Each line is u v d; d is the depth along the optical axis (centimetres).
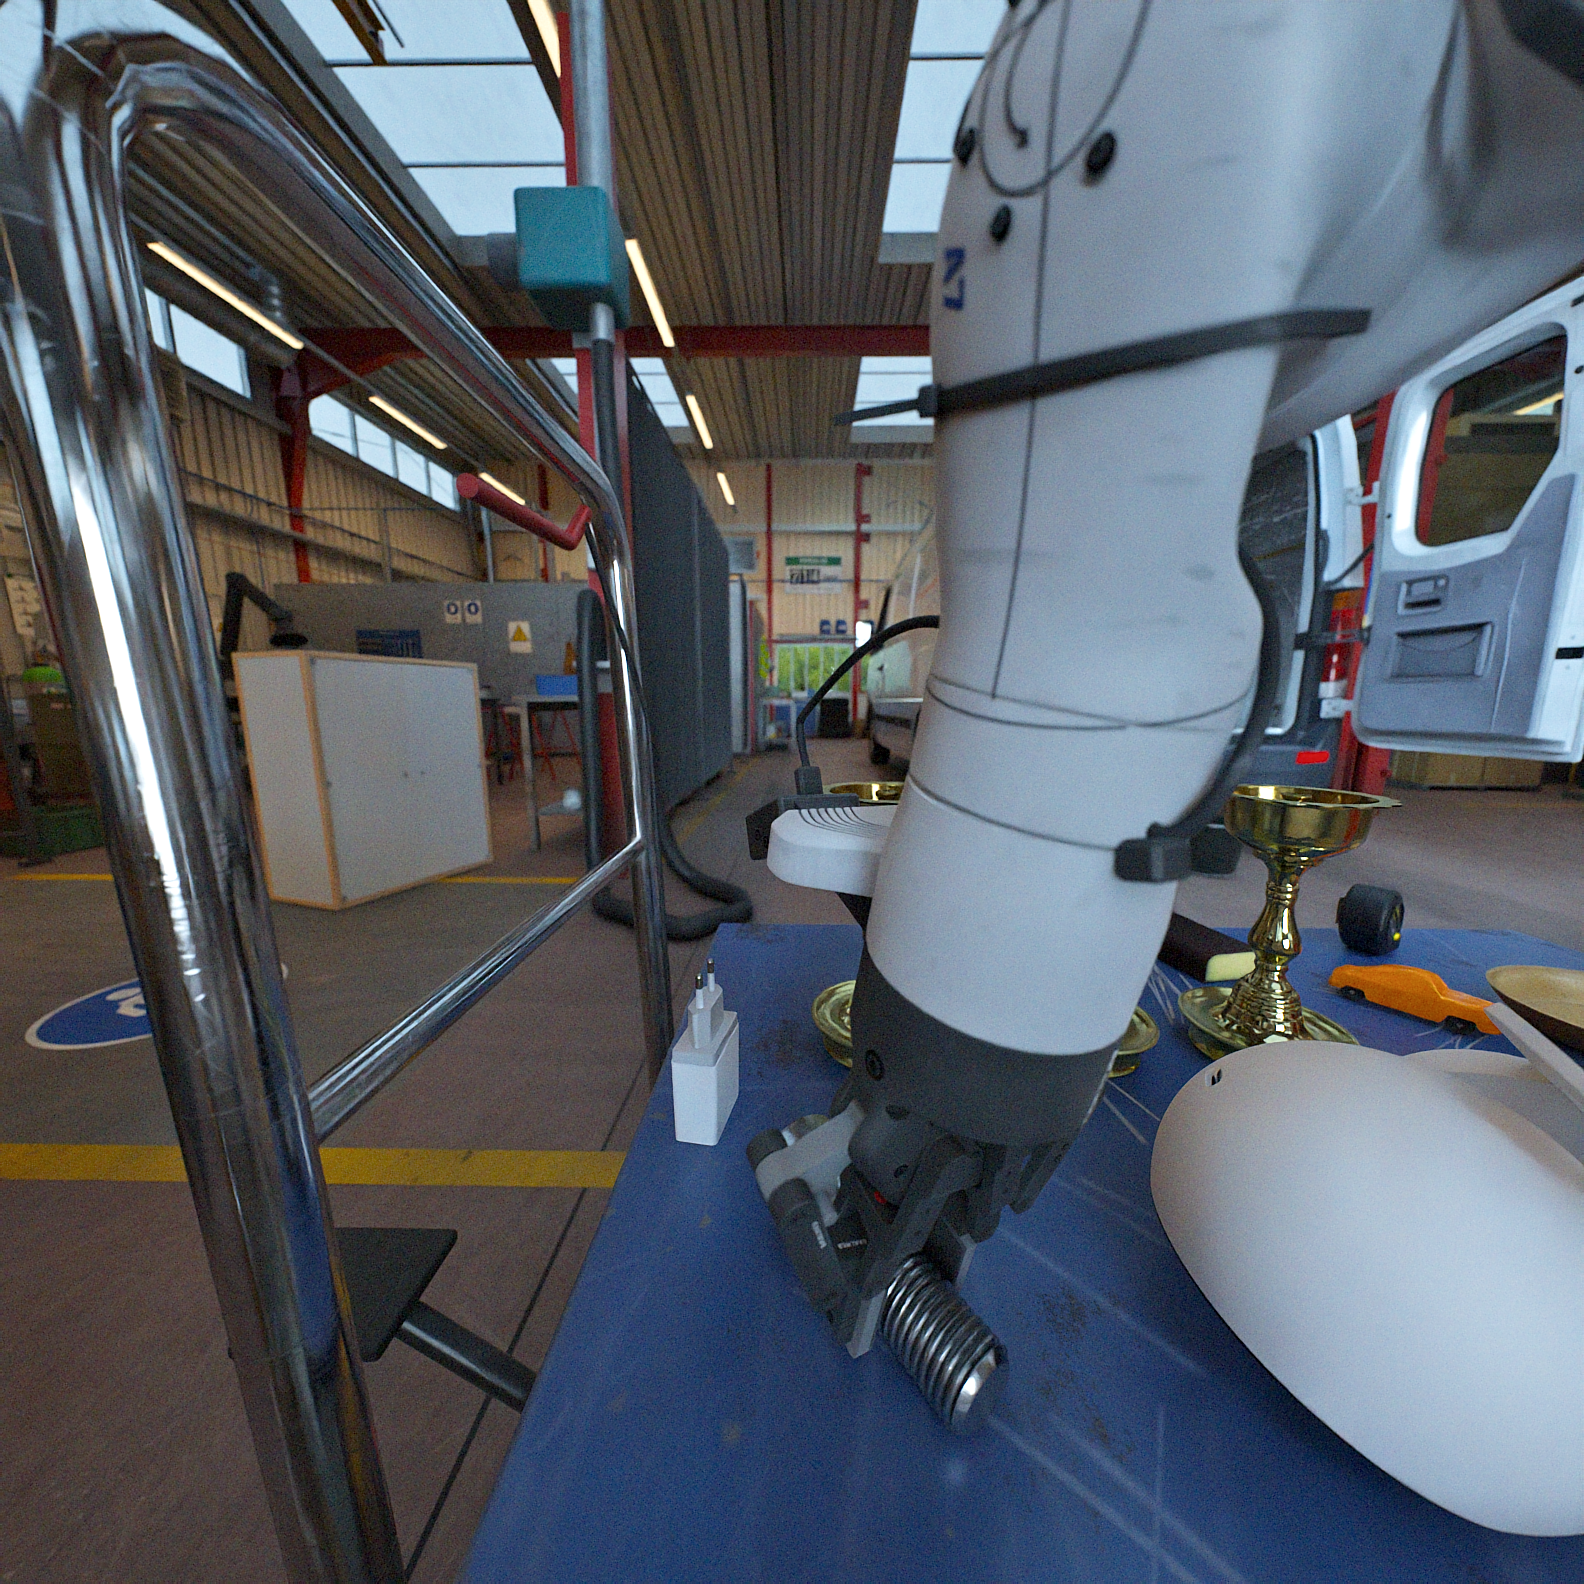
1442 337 10.9
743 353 832.7
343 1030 146.0
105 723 13.7
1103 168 8.3
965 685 12.9
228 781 15.4
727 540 1336.9
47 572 13.2
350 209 20.6
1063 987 13.0
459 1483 61.5
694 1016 30.7
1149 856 11.5
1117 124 8.1
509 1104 119.4
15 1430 65.8
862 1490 17.6
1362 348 10.8
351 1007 157.0
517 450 1262.8
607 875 45.0
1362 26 7.0
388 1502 20.2
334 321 821.3
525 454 1292.6
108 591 13.4
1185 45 7.4
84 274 12.8
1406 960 54.2
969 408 11.4
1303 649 305.0
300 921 218.3
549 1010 155.9
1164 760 11.5
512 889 256.3
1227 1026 38.9
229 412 779.9
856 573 1333.5
